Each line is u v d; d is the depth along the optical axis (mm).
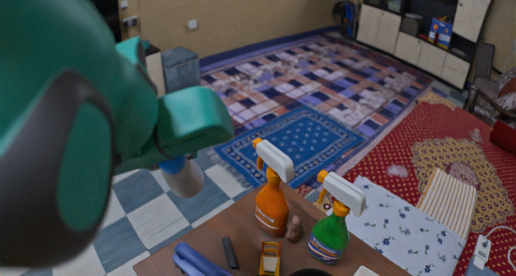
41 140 93
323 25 4375
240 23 3179
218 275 446
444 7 3112
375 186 1074
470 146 1488
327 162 1929
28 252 88
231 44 3250
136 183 1658
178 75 2401
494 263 826
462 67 2967
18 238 83
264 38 3592
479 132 1639
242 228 625
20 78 91
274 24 3588
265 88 2739
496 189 1174
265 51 3571
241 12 3100
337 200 475
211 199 1618
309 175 1820
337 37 4384
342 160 1955
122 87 183
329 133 2197
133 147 222
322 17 4249
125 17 2119
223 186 1707
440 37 3131
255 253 574
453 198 1129
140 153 295
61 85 108
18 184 83
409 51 3515
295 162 1909
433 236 834
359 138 2168
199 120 267
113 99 175
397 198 1011
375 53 3916
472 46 3037
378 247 823
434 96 2004
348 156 1992
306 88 2790
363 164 1316
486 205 1083
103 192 137
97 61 144
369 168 1294
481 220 1012
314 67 3243
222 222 634
